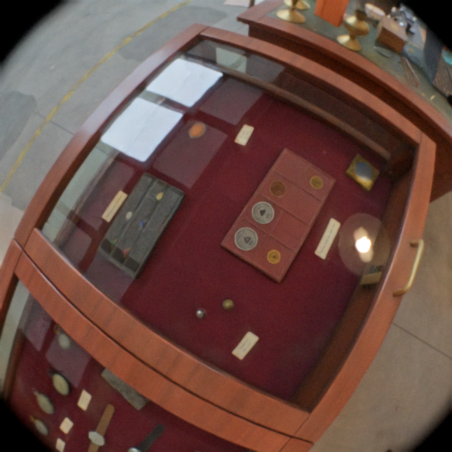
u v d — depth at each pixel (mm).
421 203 329
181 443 357
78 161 351
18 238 311
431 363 1053
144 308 419
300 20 597
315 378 357
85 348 279
